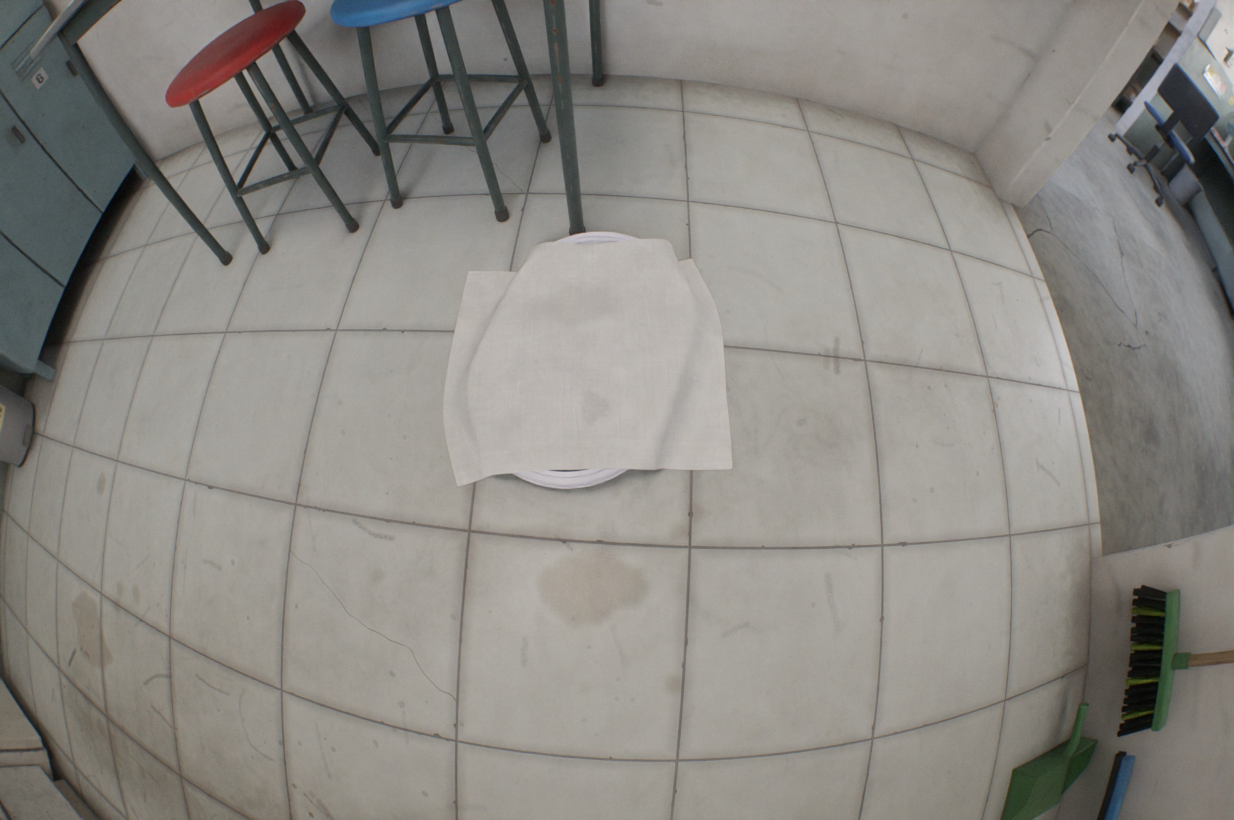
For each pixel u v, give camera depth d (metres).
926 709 0.544
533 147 0.892
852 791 0.503
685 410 0.691
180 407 0.683
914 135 0.990
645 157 0.884
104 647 0.491
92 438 0.648
